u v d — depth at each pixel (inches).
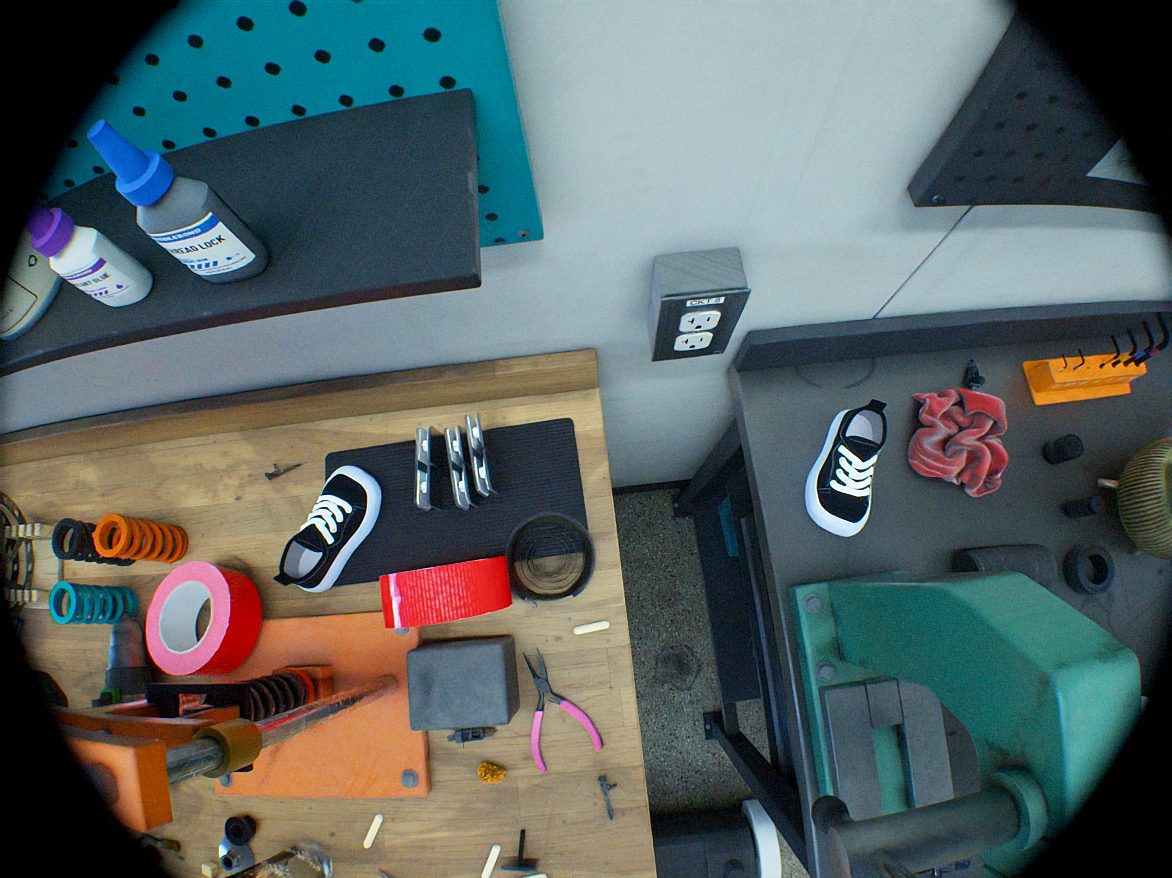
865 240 17.24
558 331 21.38
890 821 10.12
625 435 37.26
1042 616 11.32
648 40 9.84
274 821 20.88
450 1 7.85
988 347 25.64
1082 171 12.60
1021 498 23.49
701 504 51.24
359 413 25.58
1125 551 22.48
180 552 24.00
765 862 42.61
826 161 13.53
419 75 9.12
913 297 21.46
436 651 20.19
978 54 10.14
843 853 9.79
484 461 23.04
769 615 36.87
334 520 22.48
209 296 8.47
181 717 12.85
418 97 9.48
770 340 22.75
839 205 15.37
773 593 23.48
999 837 9.41
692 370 26.92
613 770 21.20
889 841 9.69
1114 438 24.04
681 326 18.04
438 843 20.57
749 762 38.28
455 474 23.07
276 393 23.01
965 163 12.49
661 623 56.12
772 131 12.42
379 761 21.00
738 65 10.54
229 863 19.86
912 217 16.12
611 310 20.21
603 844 20.39
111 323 8.45
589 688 22.14
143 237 8.95
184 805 21.03
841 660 20.74
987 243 17.77
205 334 18.22
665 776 51.93
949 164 12.56
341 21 7.85
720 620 48.27
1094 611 21.84
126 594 23.29
